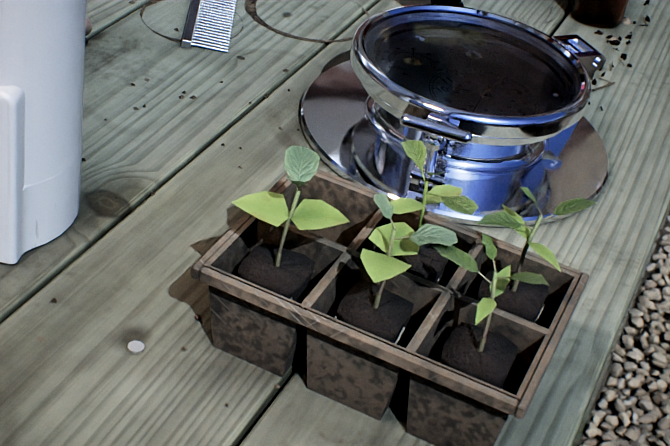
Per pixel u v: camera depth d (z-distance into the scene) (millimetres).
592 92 826
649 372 1804
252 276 524
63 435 489
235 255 542
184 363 536
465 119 654
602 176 720
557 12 932
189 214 631
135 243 603
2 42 511
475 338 512
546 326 570
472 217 661
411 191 671
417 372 488
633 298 1902
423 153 545
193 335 552
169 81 746
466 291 556
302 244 550
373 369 507
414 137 699
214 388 526
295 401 527
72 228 606
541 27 904
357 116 728
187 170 666
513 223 516
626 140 776
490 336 514
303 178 516
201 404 516
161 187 649
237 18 835
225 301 526
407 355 488
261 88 757
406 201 539
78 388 513
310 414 522
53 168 567
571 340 593
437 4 770
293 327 515
